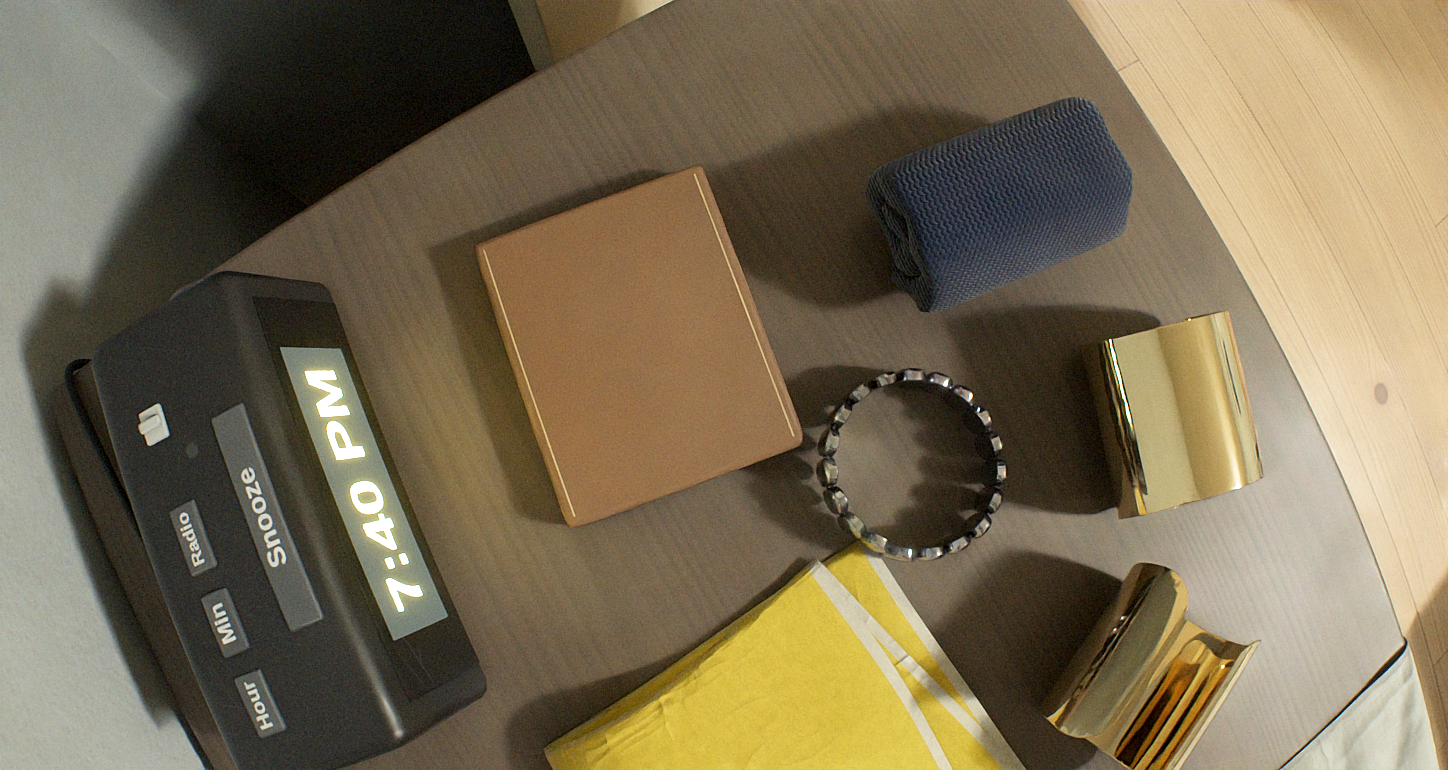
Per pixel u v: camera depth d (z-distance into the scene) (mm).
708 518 359
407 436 360
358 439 331
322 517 297
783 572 358
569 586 355
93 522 369
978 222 319
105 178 547
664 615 355
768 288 370
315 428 310
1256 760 351
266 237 369
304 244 368
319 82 885
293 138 949
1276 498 365
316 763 282
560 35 548
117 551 351
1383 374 1215
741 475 362
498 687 350
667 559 357
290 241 369
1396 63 1284
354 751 282
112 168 565
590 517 342
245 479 290
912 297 357
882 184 330
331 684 284
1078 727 306
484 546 356
